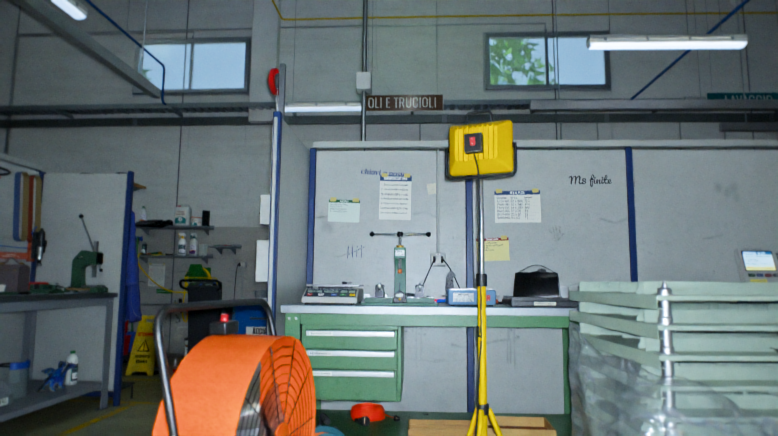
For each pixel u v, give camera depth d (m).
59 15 3.059
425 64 6.638
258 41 6.646
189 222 6.416
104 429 3.446
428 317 2.658
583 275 3.314
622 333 1.940
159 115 6.752
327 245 3.424
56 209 4.286
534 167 3.410
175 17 6.898
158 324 1.310
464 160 2.054
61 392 3.640
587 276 3.312
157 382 5.060
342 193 3.458
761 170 3.329
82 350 4.140
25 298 3.157
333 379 2.646
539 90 6.530
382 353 2.614
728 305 2.136
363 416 2.903
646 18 6.553
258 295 6.013
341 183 3.466
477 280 2.040
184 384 1.393
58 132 6.802
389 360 2.641
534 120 6.419
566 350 3.234
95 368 4.117
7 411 3.092
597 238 3.336
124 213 4.253
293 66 6.730
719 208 3.316
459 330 3.316
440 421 2.851
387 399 2.620
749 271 3.154
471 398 3.263
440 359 3.302
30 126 6.770
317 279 3.402
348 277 3.393
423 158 3.456
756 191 3.315
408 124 6.560
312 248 3.425
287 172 2.907
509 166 2.042
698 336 1.934
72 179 4.308
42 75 6.908
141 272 6.527
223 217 6.551
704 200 3.326
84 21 6.964
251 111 6.544
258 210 6.537
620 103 4.446
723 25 6.489
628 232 3.330
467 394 3.277
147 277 6.515
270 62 6.605
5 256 3.683
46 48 6.950
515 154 2.047
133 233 4.252
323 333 2.640
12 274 3.549
